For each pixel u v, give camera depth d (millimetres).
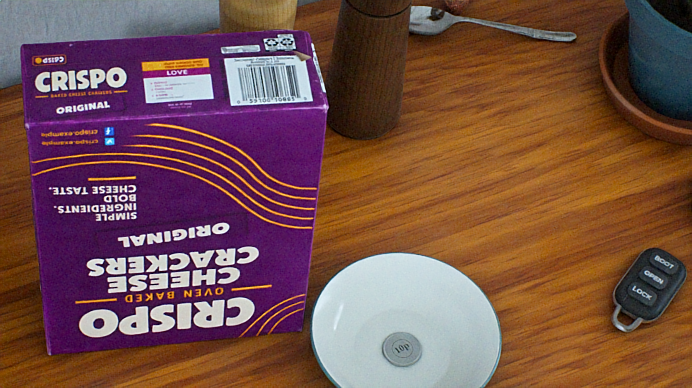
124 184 869
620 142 1133
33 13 1100
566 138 1131
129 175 864
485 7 1202
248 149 863
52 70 851
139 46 871
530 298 1046
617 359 1023
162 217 896
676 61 1078
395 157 1108
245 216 909
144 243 912
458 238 1070
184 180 874
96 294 944
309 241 940
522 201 1094
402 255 1024
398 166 1103
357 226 1070
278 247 938
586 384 1010
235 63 865
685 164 1126
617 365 1020
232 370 995
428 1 1200
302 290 977
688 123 1139
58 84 845
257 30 961
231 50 873
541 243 1074
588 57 1180
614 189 1107
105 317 964
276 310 988
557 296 1049
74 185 865
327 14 1184
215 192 887
